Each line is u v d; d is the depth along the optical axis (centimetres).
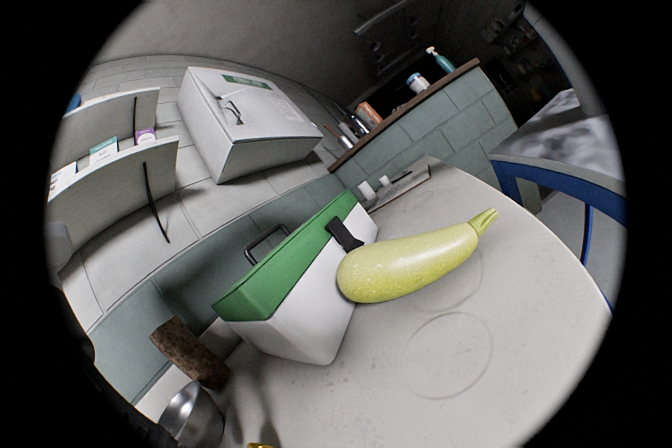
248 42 89.2
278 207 69.3
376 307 17.9
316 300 16.7
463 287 11.4
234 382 16.6
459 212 20.9
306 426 6.7
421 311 12.9
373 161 108.4
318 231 23.1
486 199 17.4
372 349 12.6
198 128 43.3
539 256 6.1
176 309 25.4
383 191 83.8
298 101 159.6
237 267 44.9
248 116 48.4
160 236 29.5
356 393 8.8
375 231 38.5
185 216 38.3
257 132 48.1
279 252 16.5
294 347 13.0
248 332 17.7
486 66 136.3
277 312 12.8
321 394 10.1
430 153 90.7
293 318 13.6
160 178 27.7
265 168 72.7
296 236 19.5
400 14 114.1
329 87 277.0
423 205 33.3
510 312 5.9
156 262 26.1
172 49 36.4
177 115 43.8
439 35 176.3
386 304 17.2
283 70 165.5
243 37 79.1
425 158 79.5
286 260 16.7
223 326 31.4
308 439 5.2
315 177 102.6
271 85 78.2
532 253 7.0
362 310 19.1
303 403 9.6
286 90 154.6
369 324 16.1
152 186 26.4
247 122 46.6
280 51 128.2
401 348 10.8
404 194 51.3
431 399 5.1
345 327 17.3
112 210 15.2
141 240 24.1
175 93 43.9
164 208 32.9
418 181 49.7
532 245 7.3
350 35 149.2
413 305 14.3
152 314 19.3
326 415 7.5
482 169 78.9
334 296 18.9
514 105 152.5
